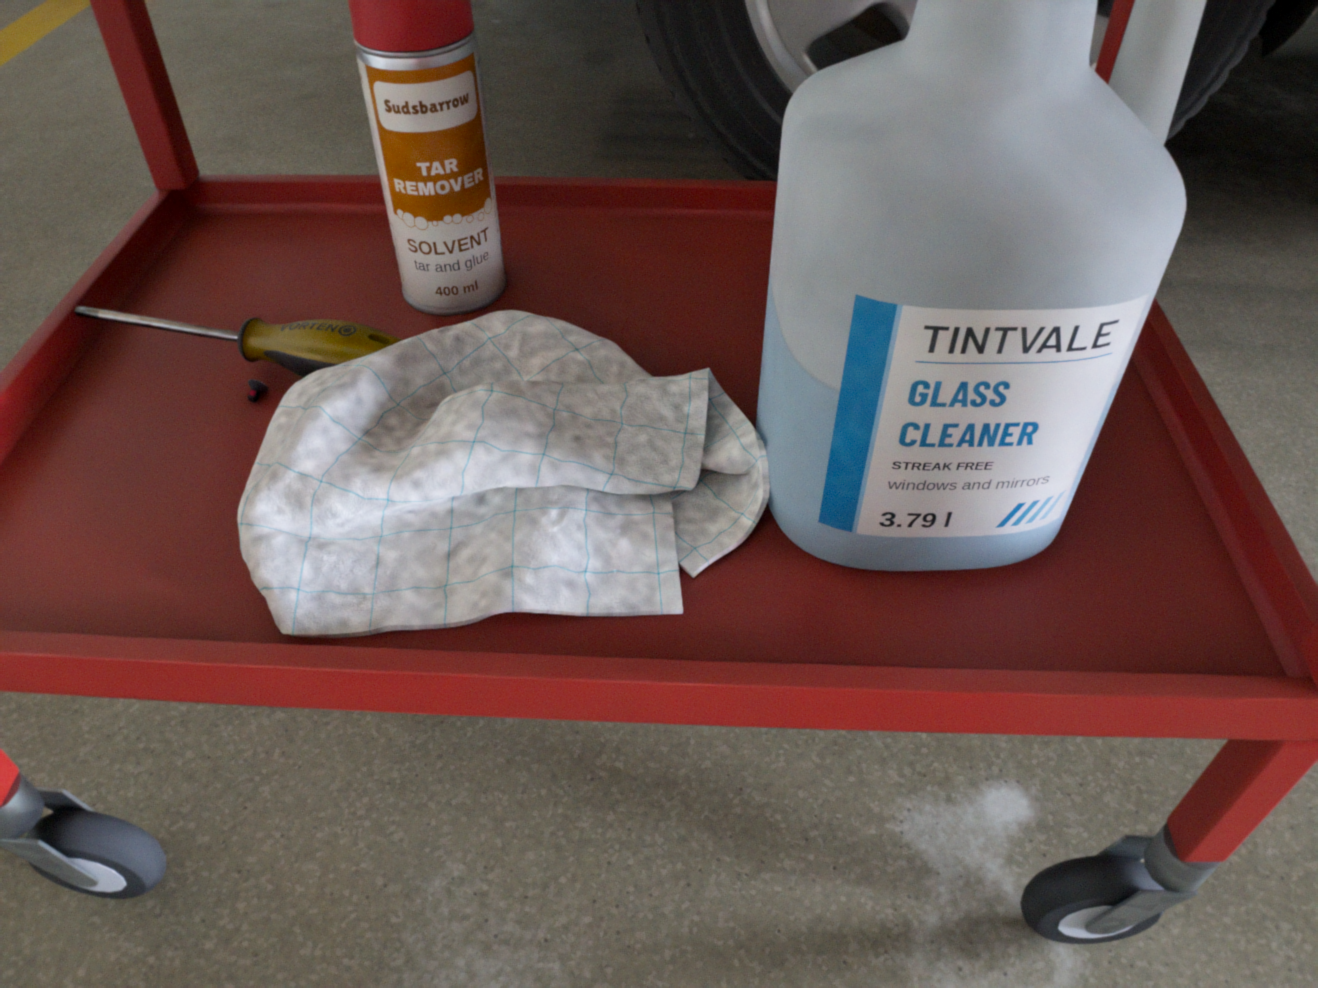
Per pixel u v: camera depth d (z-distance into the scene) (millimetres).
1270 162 1294
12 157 1303
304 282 622
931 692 376
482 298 596
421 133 513
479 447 448
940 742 656
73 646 389
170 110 638
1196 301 1043
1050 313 343
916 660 412
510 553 436
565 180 674
